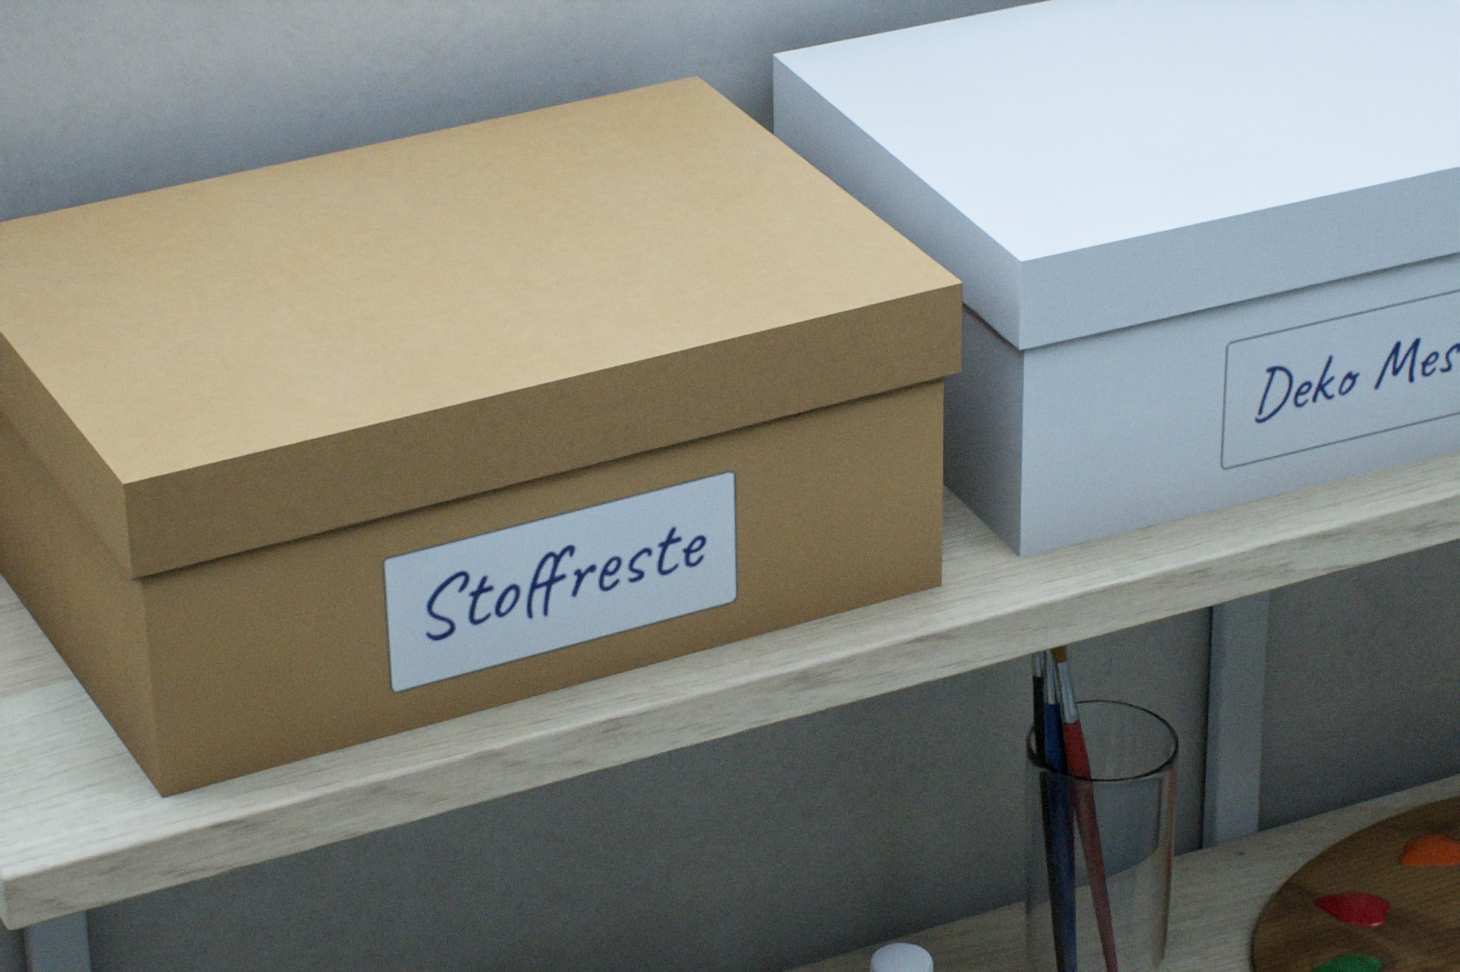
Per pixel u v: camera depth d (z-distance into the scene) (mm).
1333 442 1585
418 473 1399
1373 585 1951
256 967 1763
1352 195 1532
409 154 1572
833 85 1623
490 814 1783
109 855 1388
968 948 1885
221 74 1578
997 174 1548
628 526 1453
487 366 1418
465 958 1810
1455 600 1978
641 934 1848
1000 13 1684
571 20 1634
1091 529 1555
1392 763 2006
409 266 1487
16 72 1542
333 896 1765
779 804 1851
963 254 1526
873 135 1581
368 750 1437
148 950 1735
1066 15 1680
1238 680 1920
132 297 1469
